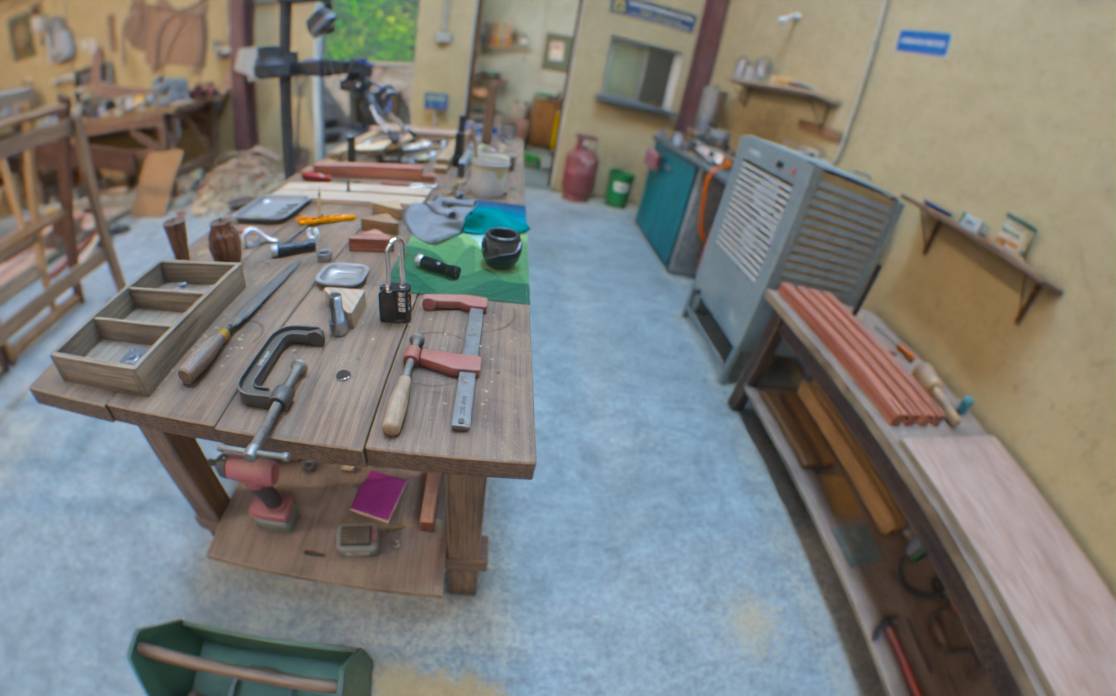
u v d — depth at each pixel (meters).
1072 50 0.563
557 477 1.375
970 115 1.027
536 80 5.982
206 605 0.799
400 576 0.799
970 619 0.573
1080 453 0.655
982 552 0.593
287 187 1.084
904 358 1.298
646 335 2.171
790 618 1.025
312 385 0.512
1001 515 0.680
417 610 0.948
